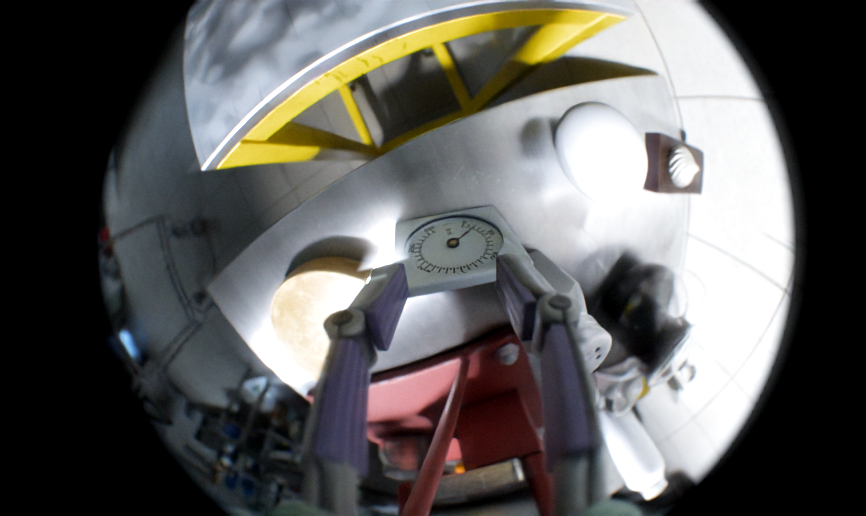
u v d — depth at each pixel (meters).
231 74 0.067
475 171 0.148
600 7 0.075
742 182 0.081
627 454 0.183
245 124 0.086
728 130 0.077
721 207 0.126
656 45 0.107
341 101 0.749
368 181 0.142
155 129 0.444
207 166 0.087
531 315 0.056
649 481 0.102
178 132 0.554
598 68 0.227
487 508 0.105
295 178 0.832
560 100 0.134
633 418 0.242
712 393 0.127
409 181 0.146
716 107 0.079
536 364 0.232
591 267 0.190
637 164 0.092
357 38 0.078
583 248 0.181
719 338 0.141
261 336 0.178
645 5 0.074
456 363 0.192
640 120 0.142
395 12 0.075
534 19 0.106
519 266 0.074
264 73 0.074
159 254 0.762
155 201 0.632
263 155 0.146
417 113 0.813
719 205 0.129
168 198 0.671
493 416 0.198
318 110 0.746
